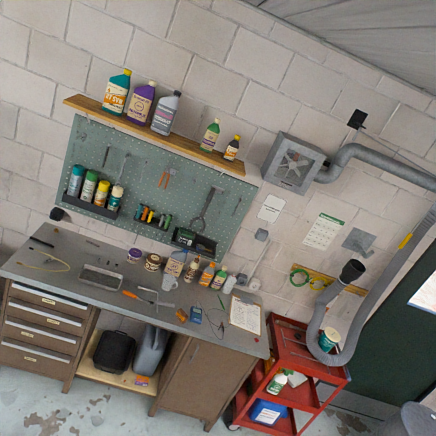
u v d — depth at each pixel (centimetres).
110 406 245.8
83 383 251.9
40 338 216.5
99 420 235.2
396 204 227.2
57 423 223.7
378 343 287.9
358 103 198.8
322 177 205.0
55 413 228.1
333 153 212.4
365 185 221.5
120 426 237.3
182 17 180.9
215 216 231.3
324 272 252.8
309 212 230.9
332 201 227.0
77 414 232.9
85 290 200.8
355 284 257.2
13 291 199.9
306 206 229.6
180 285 237.8
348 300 264.2
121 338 268.9
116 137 208.3
